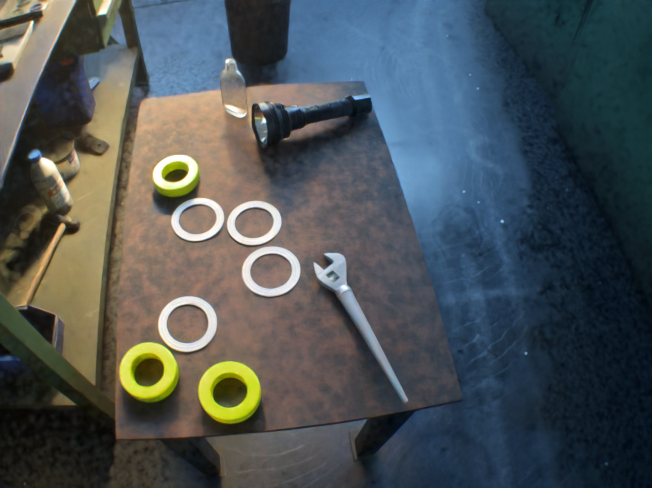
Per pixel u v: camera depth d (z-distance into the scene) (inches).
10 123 29.61
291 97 41.23
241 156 37.14
